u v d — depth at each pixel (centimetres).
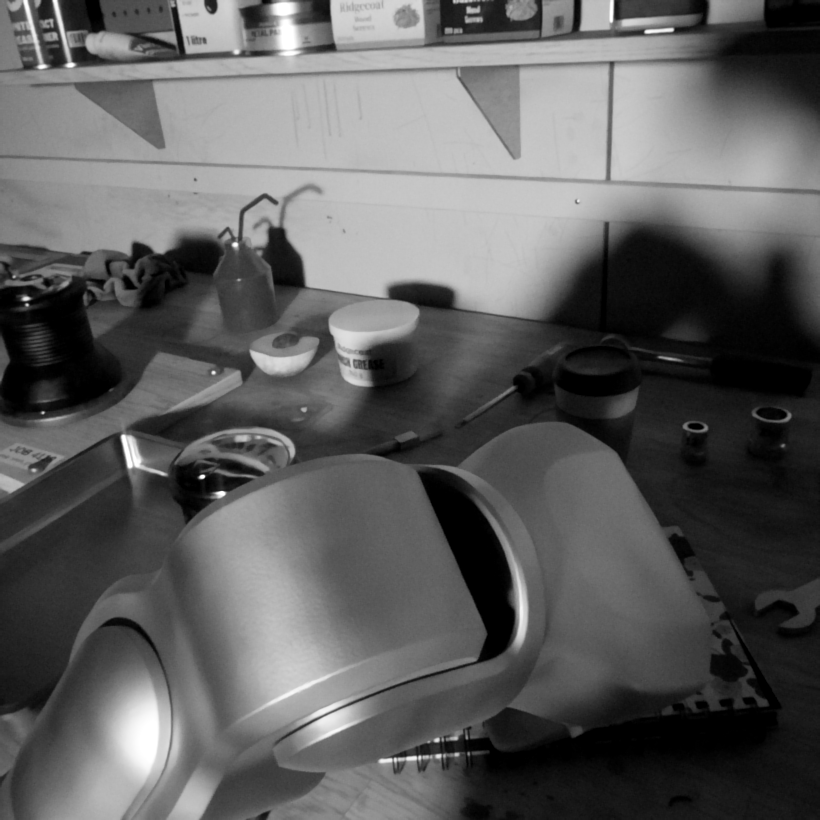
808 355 82.5
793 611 50.0
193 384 84.3
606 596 19.4
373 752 14.5
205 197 121.6
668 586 21.9
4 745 45.6
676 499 61.8
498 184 91.1
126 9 111.1
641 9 65.6
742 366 76.8
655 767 41.0
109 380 81.2
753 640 48.2
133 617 17.1
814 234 75.2
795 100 73.4
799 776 39.8
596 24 80.2
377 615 13.6
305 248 114.7
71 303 77.4
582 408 58.8
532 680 18.4
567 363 60.4
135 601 17.1
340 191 104.0
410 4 77.6
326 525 14.2
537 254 94.7
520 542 17.0
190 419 81.0
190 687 15.2
